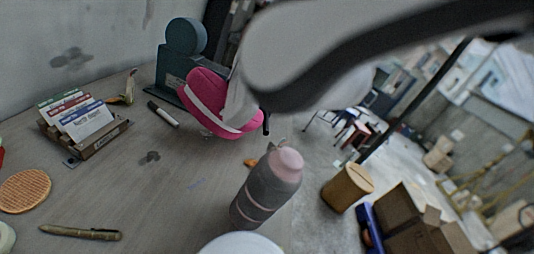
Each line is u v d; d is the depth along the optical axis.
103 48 0.423
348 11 0.080
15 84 0.222
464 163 4.170
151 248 0.221
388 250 1.077
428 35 0.063
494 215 2.813
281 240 0.325
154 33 0.619
